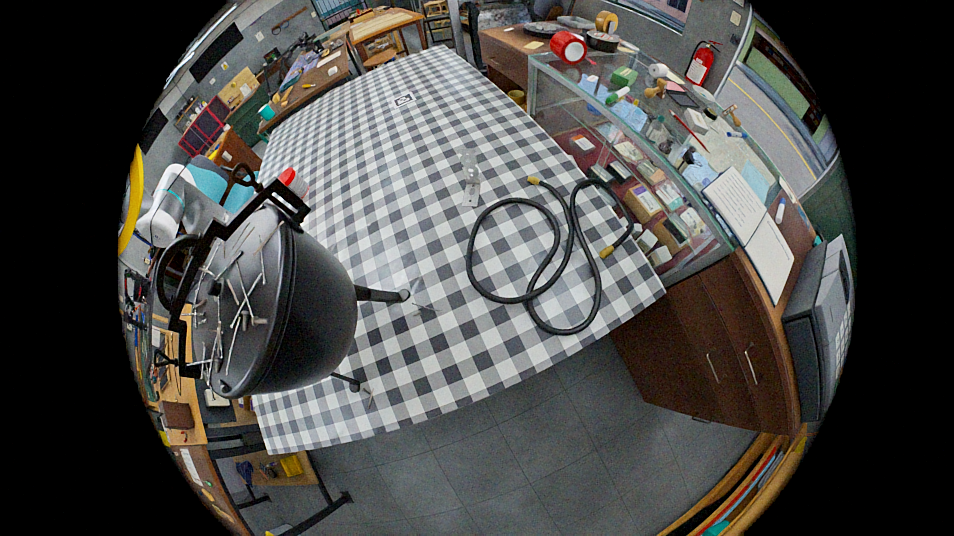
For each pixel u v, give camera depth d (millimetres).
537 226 519
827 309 130
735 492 460
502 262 497
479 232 526
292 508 816
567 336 432
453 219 545
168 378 378
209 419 410
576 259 484
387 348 453
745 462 620
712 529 360
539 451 989
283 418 399
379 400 415
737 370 369
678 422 929
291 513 793
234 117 1868
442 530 830
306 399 418
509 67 752
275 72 2527
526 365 421
